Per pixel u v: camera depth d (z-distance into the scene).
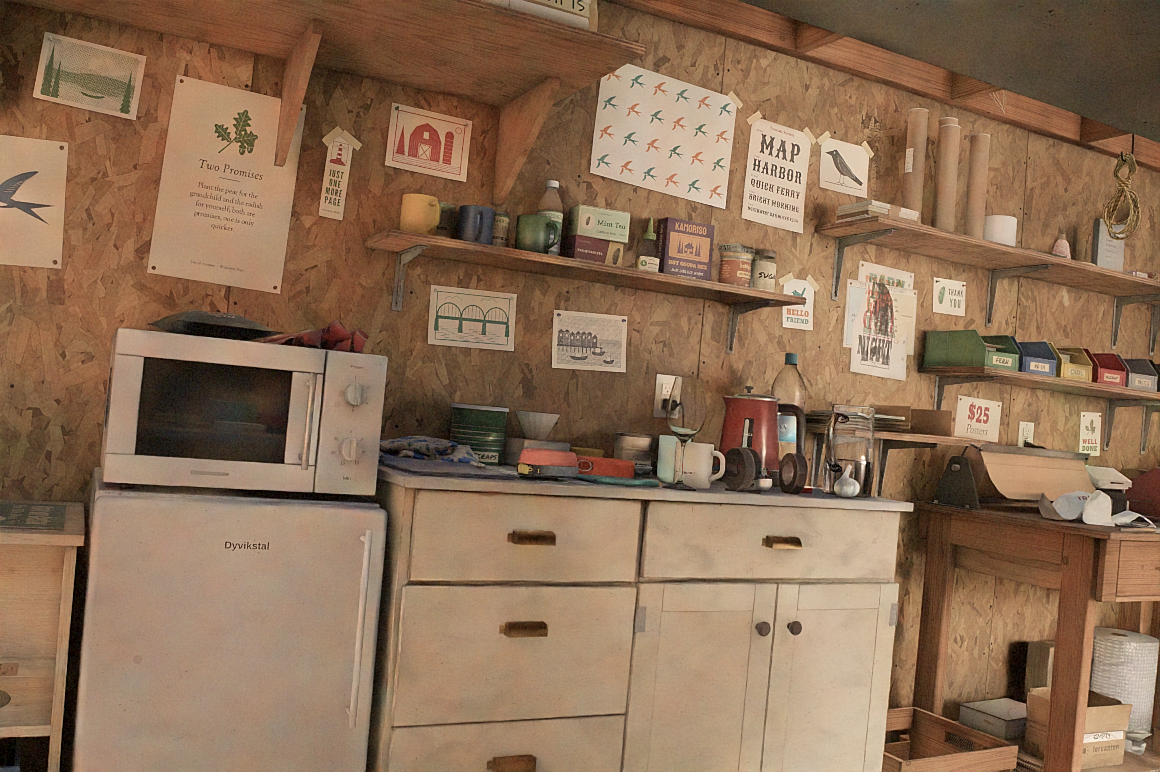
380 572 1.775
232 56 2.179
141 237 2.104
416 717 1.780
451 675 1.808
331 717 1.738
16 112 1.992
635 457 2.475
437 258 2.396
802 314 2.879
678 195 2.688
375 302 2.331
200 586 1.639
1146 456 3.598
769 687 2.121
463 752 1.820
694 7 2.661
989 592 3.241
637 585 1.983
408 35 2.015
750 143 2.790
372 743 1.823
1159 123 0.436
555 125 2.527
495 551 1.842
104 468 1.632
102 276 2.071
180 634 1.626
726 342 2.766
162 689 1.614
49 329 2.028
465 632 1.819
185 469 1.686
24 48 1.996
